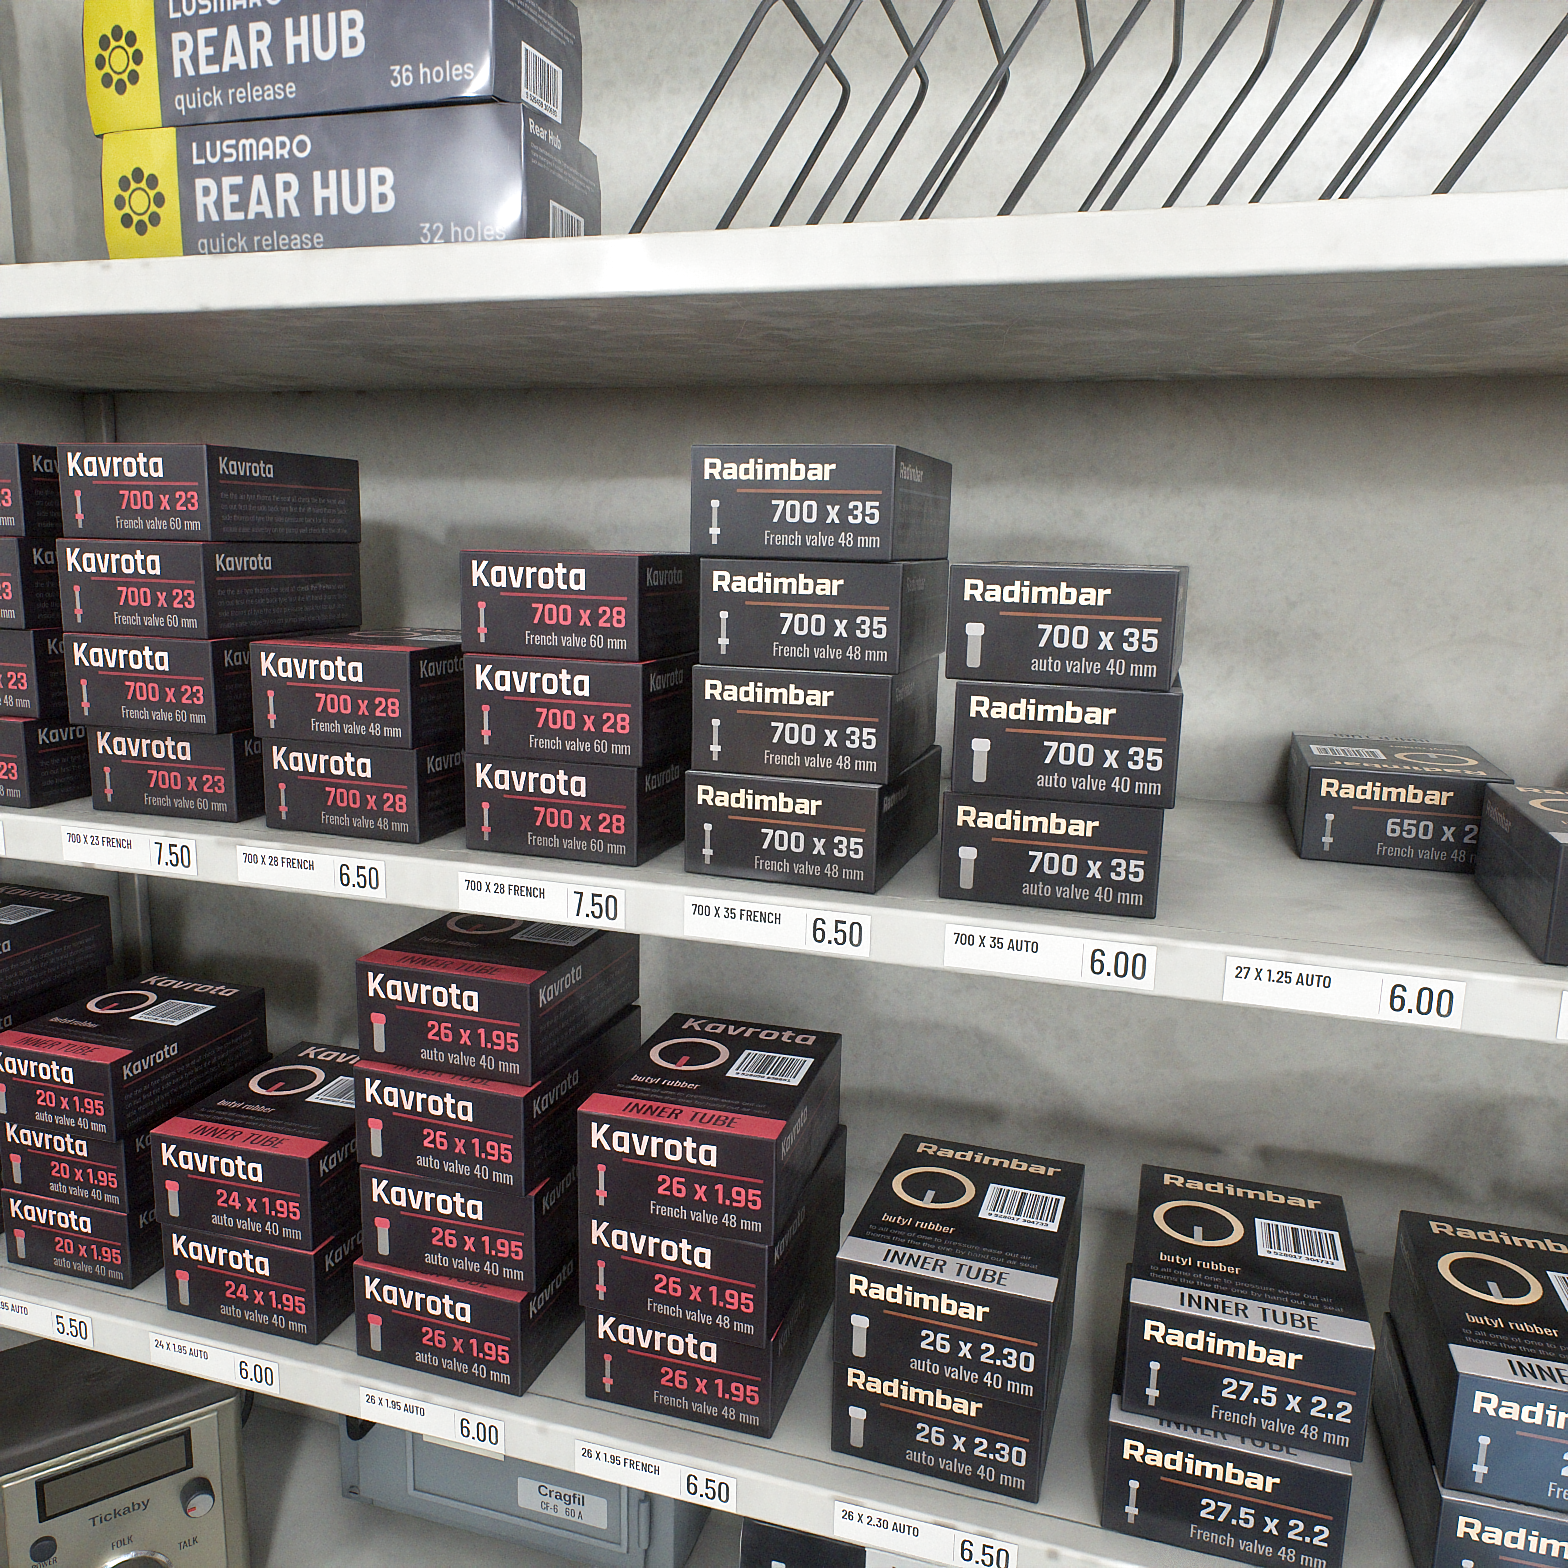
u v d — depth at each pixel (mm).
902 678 497
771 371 661
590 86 724
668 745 534
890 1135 778
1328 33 433
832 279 438
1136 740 452
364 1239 589
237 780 579
